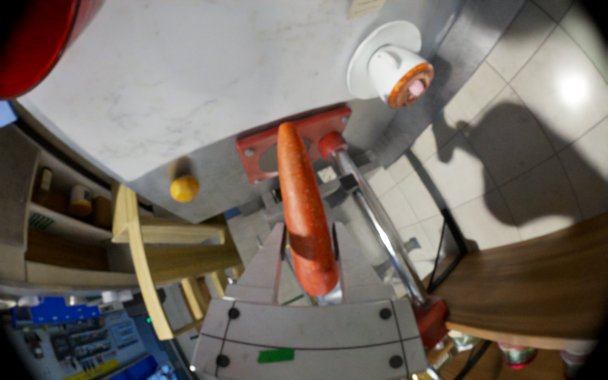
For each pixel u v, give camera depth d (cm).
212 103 19.5
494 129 24.0
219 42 13.6
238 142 27.6
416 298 26.1
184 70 14.1
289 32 15.8
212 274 113.8
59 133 9.0
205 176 31.9
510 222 25.1
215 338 6.3
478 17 15.5
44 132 41.4
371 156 62.4
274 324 7.2
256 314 7.6
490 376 17.0
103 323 237.5
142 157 19.7
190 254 93.9
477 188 31.9
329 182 56.9
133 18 7.2
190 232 121.9
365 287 10.0
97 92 9.7
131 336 311.0
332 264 15.0
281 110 26.6
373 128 48.0
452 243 43.2
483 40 17.3
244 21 12.8
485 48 17.8
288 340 6.5
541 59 10.0
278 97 24.0
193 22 10.6
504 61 16.4
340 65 23.1
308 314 7.7
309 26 15.9
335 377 5.0
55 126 8.2
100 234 83.5
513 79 16.5
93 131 12.1
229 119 23.2
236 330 6.8
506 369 15.0
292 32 15.9
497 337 11.5
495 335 11.9
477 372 21.2
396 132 49.0
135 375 223.0
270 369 5.4
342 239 14.2
